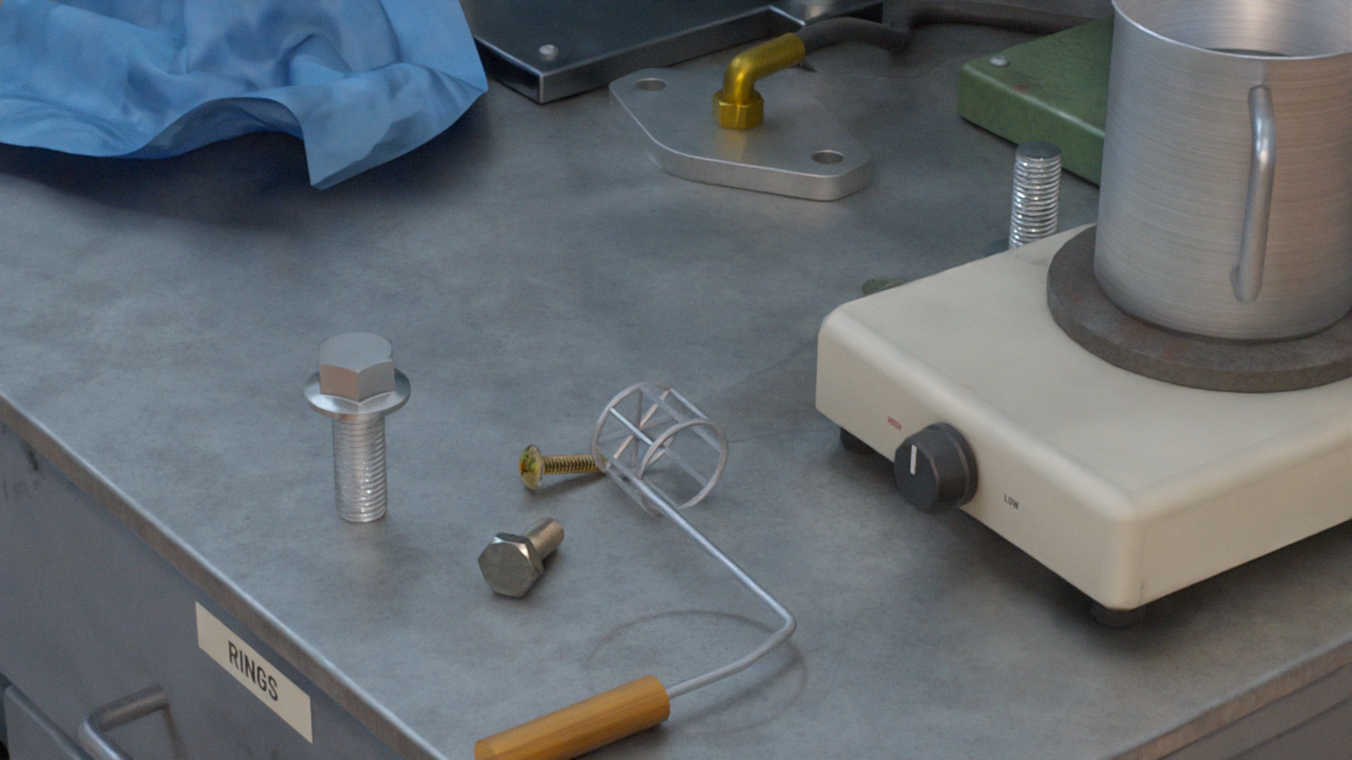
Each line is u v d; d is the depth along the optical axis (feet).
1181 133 3.178
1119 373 3.268
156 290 3.729
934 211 3.931
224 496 3.344
